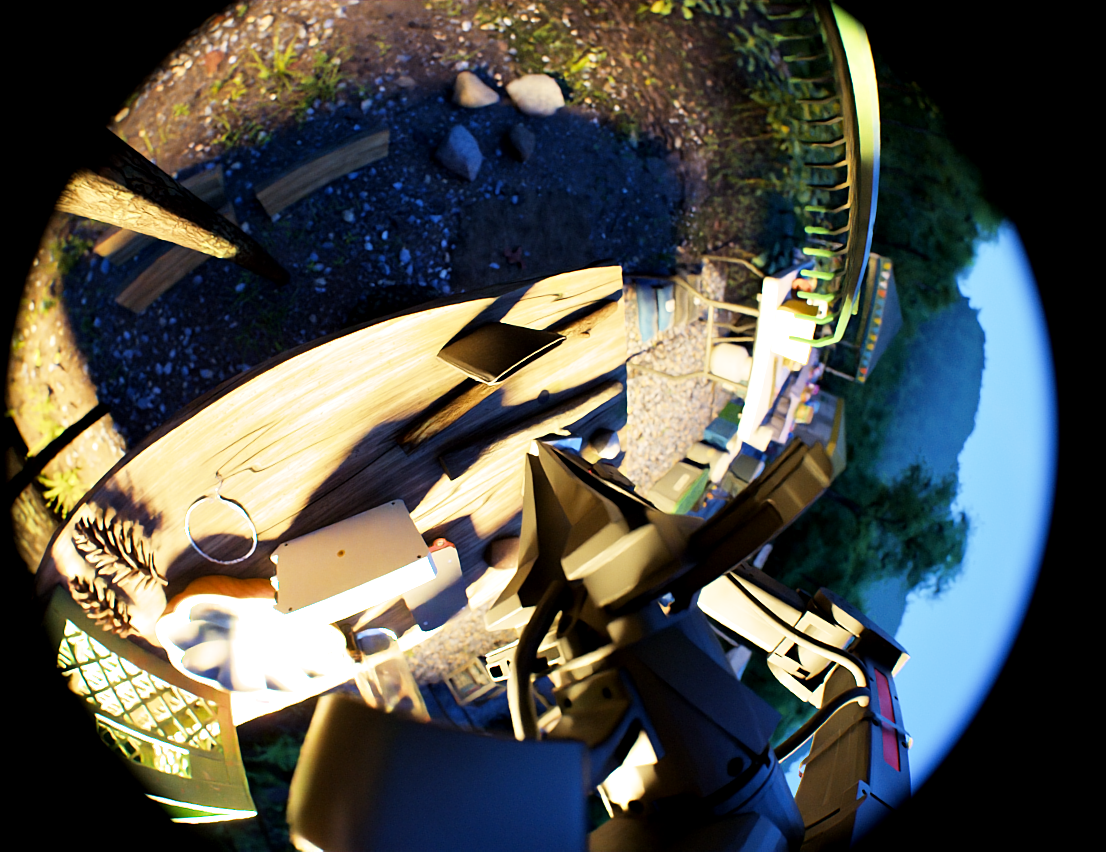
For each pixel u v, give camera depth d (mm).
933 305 4985
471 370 208
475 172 675
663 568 68
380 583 207
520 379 326
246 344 550
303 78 262
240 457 176
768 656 166
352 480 251
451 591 353
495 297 269
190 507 151
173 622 121
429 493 312
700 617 74
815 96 632
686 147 1152
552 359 342
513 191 819
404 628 370
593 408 388
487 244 851
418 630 390
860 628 115
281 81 237
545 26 457
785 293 715
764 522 68
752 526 70
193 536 156
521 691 71
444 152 590
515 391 329
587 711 61
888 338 3731
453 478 292
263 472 194
